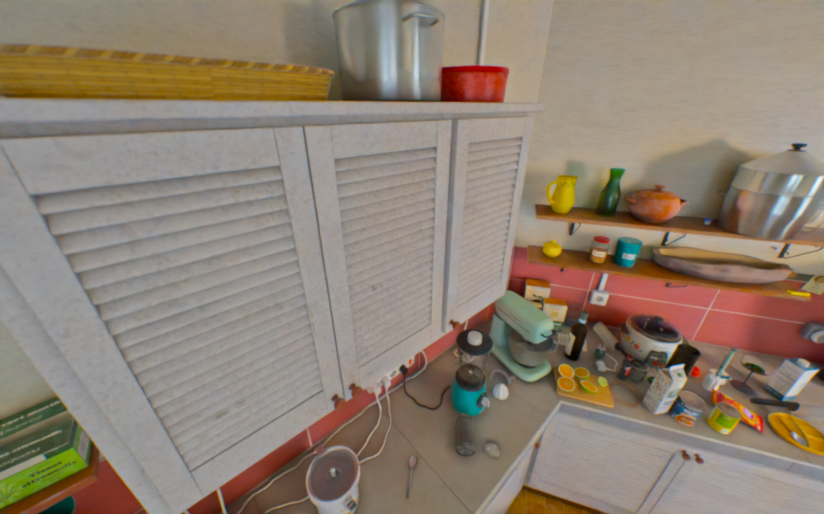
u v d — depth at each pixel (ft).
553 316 5.900
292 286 1.875
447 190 2.508
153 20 1.826
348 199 1.933
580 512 5.861
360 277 2.199
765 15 3.799
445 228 2.659
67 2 1.600
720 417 4.105
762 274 4.459
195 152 1.308
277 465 3.686
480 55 3.658
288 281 1.828
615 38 4.324
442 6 3.148
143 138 1.184
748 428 4.209
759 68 4.008
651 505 5.180
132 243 1.293
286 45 2.330
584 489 5.570
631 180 4.996
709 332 5.598
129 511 2.669
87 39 1.684
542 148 5.206
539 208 5.354
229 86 1.344
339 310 2.150
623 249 5.044
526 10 4.038
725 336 5.540
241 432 1.964
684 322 5.663
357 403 4.338
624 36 4.286
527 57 4.386
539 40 4.444
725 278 4.654
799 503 4.297
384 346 2.668
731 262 4.944
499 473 3.697
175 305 1.467
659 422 4.291
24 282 1.098
